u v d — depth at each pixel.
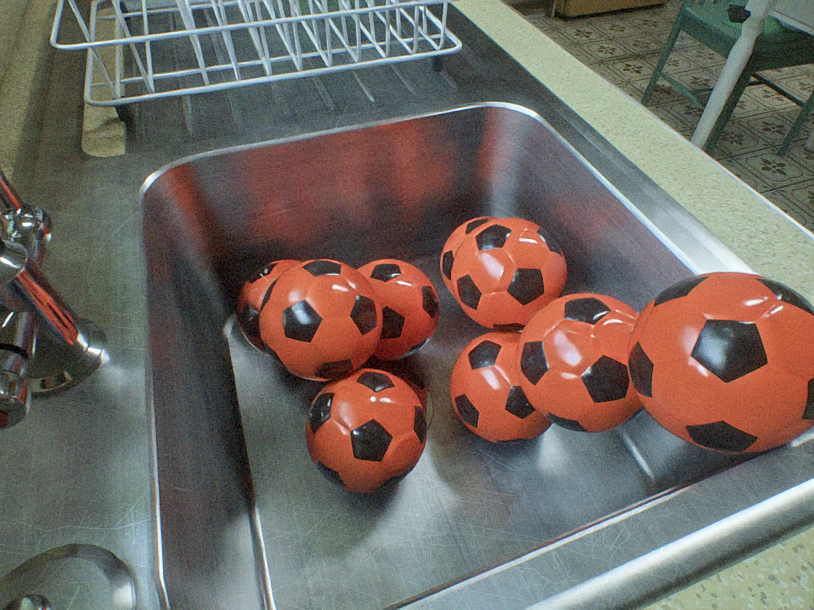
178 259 0.459
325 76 0.554
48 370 0.281
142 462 0.262
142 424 0.276
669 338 0.261
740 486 0.256
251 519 0.417
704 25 1.836
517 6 2.933
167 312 0.373
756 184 1.953
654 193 0.411
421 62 0.578
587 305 0.341
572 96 0.522
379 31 0.633
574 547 0.237
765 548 0.239
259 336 0.467
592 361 0.321
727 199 0.412
